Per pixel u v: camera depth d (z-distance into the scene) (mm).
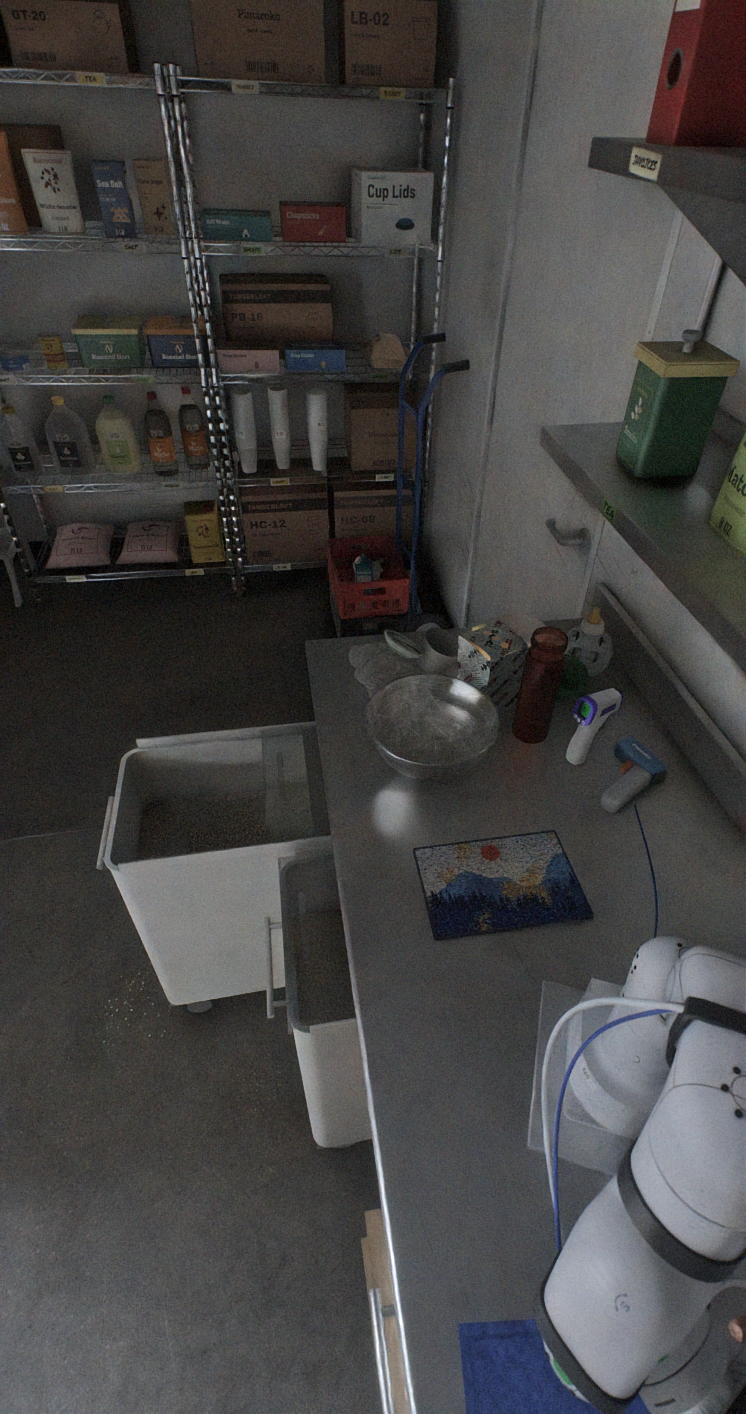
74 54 2128
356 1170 1569
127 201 2364
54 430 2798
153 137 2580
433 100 2492
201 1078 1701
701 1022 460
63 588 3328
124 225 2404
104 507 3407
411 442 3036
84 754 2505
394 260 2960
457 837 1136
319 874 1378
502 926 1012
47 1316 1379
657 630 1405
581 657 1417
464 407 2566
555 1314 502
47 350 2595
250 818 1693
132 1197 1523
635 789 1192
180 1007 1779
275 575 3491
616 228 1458
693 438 974
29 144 2368
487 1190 775
